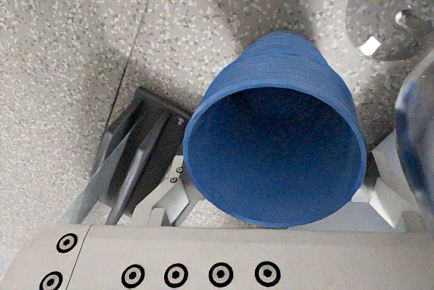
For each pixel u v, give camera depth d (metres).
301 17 0.197
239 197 0.151
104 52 0.242
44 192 0.359
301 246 0.105
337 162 0.139
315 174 0.151
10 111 0.301
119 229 0.123
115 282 0.107
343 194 0.127
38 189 0.359
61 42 0.246
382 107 0.216
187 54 0.228
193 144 0.135
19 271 0.115
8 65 0.271
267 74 0.111
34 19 0.241
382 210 0.136
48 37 0.247
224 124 0.170
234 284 0.100
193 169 0.137
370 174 0.133
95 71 0.254
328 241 0.105
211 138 0.155
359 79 0.209
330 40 0.200
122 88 0.257
